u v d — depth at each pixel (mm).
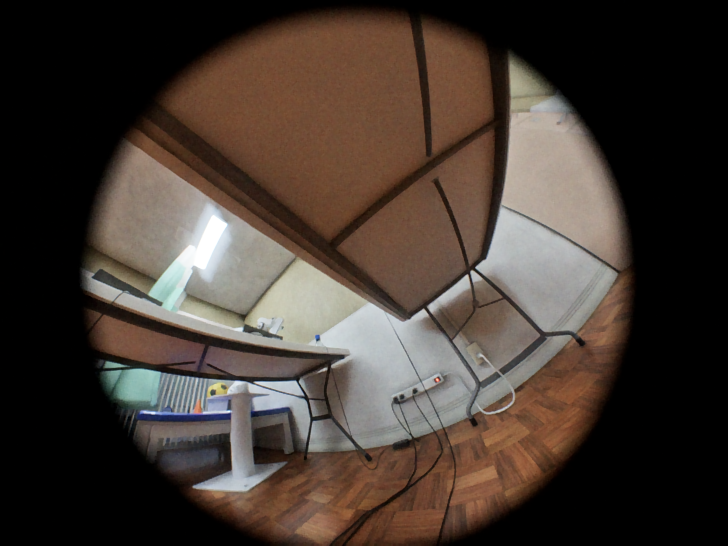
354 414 773
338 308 1364
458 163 258
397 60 91
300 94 109
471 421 374
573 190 274
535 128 266
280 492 260
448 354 677
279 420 890
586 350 184
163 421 279
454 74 106
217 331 368
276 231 237
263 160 159
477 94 132
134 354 239
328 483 319
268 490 266
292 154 170
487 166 279
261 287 2872
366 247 366
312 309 1595
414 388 654
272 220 233
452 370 623
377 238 357
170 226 1248
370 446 595
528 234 621
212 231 1634
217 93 66
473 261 695
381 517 130
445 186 301
